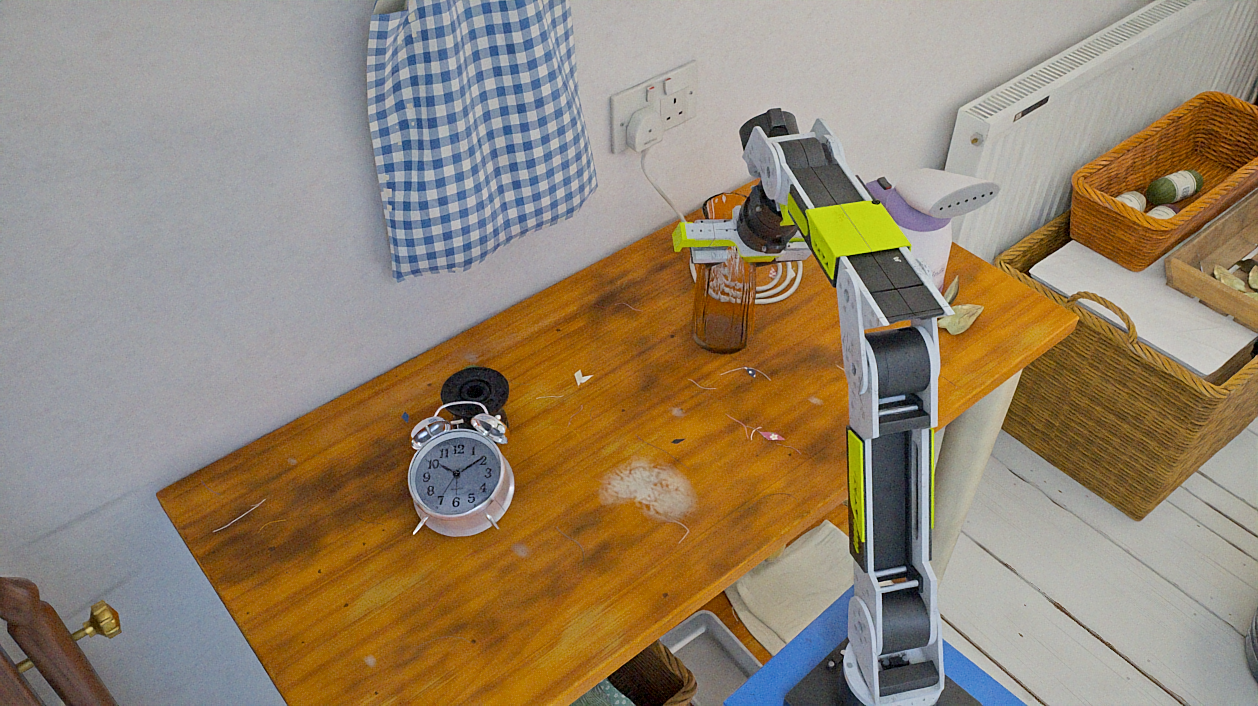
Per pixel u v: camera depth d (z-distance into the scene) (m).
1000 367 1.362
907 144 1.925
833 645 1.152
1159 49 2.165
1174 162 2.354
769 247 1.166
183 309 1.147
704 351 1.391
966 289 1.469
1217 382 2.102
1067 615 2.042
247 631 1.109
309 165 1.149
